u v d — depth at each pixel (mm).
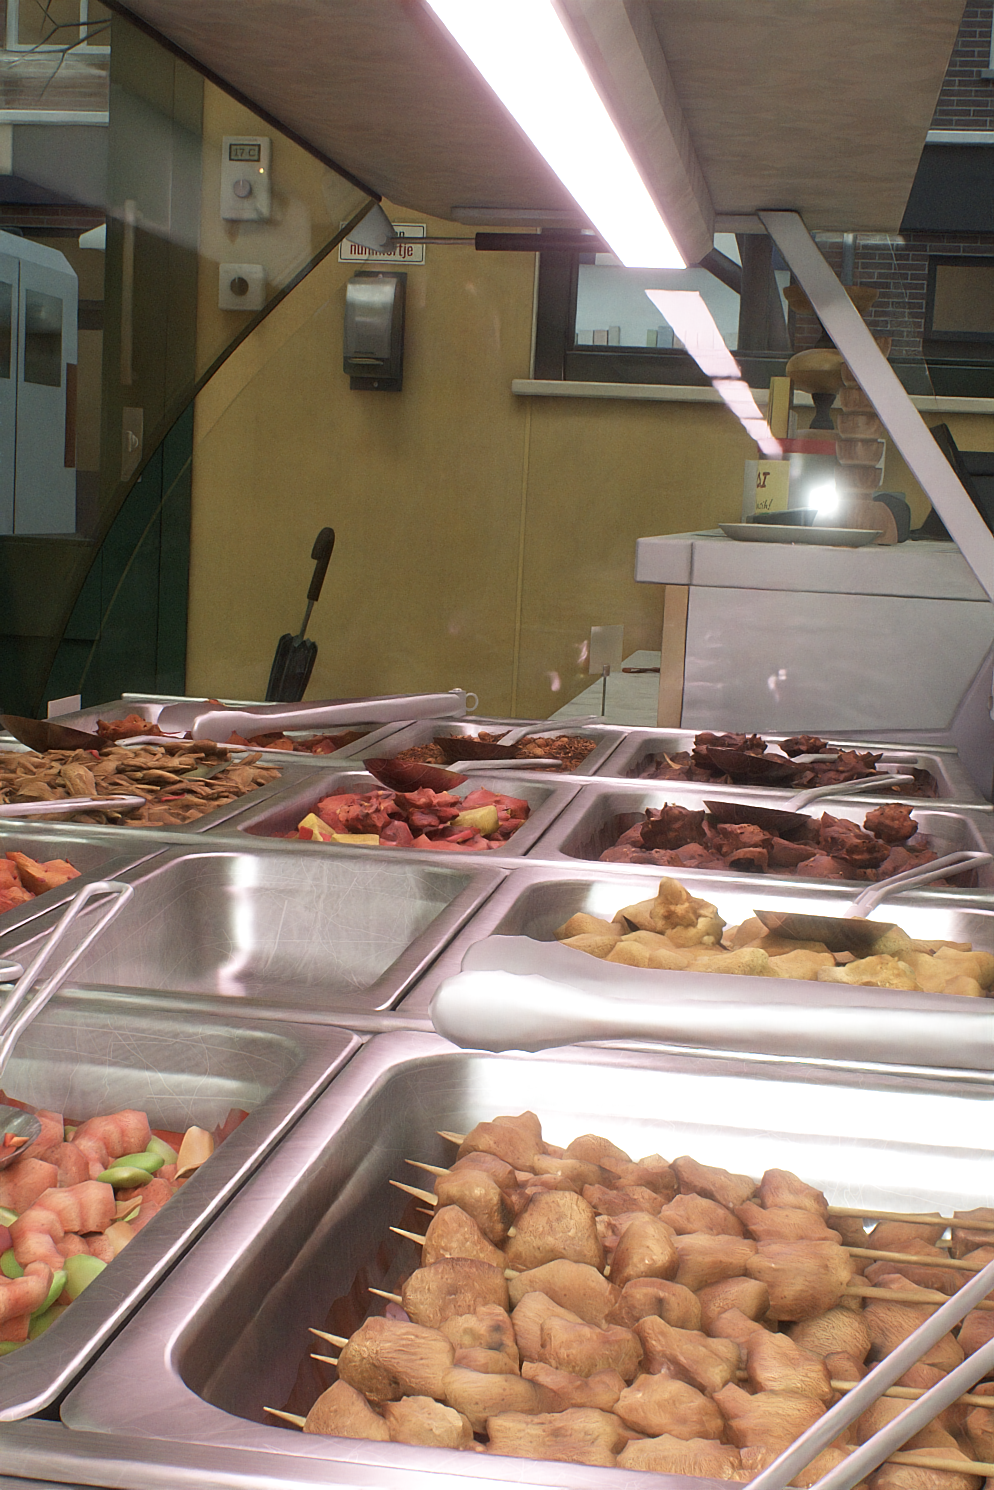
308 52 1148
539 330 3849
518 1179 632
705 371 3811
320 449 3911
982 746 1762
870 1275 622
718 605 1842
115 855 1069
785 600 1833
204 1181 561
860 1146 689
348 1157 621
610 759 1539
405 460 3889
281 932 1069
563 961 756
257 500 3940
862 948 958
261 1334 514
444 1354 480
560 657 3885
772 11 1003
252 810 1213
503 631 3896
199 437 3944
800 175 1481
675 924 952
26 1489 390
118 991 750
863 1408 414
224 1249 511
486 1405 472
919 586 1814
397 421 3883
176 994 750
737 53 1098
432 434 3876
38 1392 427
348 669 3949
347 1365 485
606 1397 487
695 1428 479
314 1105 633
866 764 1491
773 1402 487
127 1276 491
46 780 1212
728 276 11837
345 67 1184
